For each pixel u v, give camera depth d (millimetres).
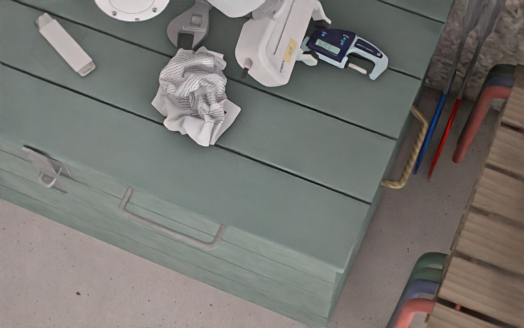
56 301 1738
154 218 1407
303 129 1269
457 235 1265
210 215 1224
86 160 1259
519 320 1145
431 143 1847
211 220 1232
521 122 1250
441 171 1823
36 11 1353
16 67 1319
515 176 1258
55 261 1768
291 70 1245
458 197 1801
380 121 1272
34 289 1747
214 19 1340
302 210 1224
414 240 1770
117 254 1772
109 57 1320
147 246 1605
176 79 1278
